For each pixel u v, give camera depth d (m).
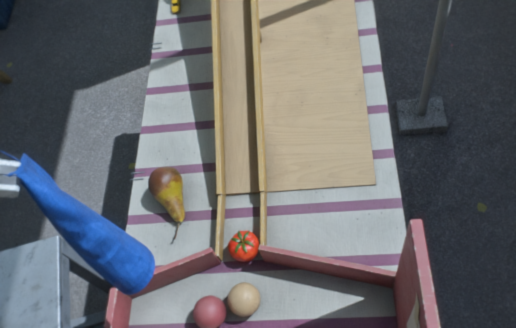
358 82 1.068
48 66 2.312
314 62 1.114
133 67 2.225
